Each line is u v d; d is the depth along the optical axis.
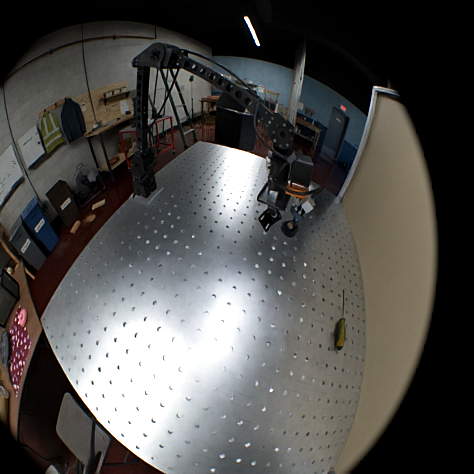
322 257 0.483
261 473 0.125
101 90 1.550
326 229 0.571
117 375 0.295
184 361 0.328
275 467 0.126
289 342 0.334
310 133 4.194
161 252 0.508
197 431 0.227
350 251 0.494
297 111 3.911
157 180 0.766
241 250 0.508
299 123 4.216
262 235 0.544
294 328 0.354
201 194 0.682
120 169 2.624
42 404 0.456
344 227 0.587
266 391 0.272
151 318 0.388
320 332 0.332
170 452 0.189
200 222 0.581
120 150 2.569
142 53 0.205
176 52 0.222
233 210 0.629
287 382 0.274
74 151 1.722
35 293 1.147
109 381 0.282
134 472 0.381
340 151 3.703
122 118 1.992
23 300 0.406
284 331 0.353
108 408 0.237
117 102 2.010
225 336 0.361
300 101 3.528
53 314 0.359
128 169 2.468
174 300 0.417
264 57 2.919
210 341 0.355
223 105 2.480
